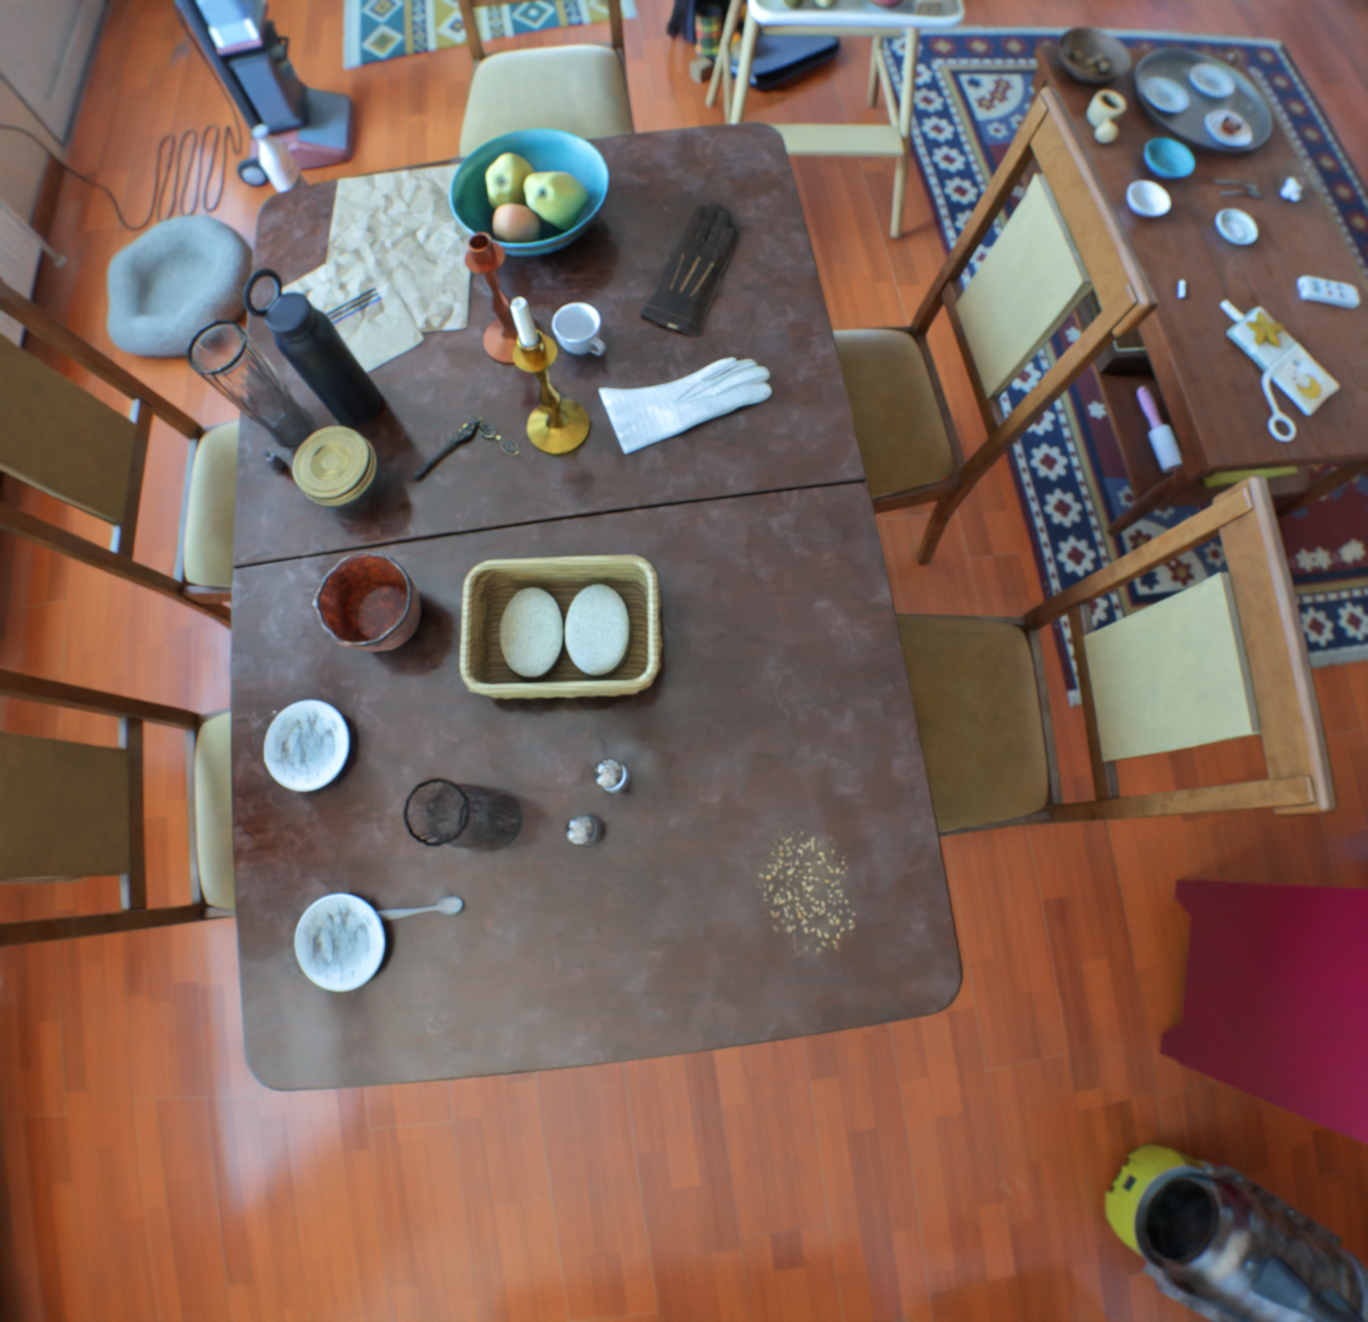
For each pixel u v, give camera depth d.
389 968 0.890
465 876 0.915
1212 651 0.883
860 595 0.993
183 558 1.367
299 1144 1.515
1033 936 1.609
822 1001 0.879
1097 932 1.608
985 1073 1.545
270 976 0.887
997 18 2.258
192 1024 1.572
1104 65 1.576
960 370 1.928
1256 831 1.653
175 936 1.616
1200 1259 1.132
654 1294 1.446
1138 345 1.707
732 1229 1.477
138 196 2.114
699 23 2.072
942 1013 1.575
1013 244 1.093
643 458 1.039
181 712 1.255
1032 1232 1.464
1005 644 1.277
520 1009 0.879
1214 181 1.536
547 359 0.879
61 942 1.610
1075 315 1.808
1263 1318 1.135
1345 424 1.392
